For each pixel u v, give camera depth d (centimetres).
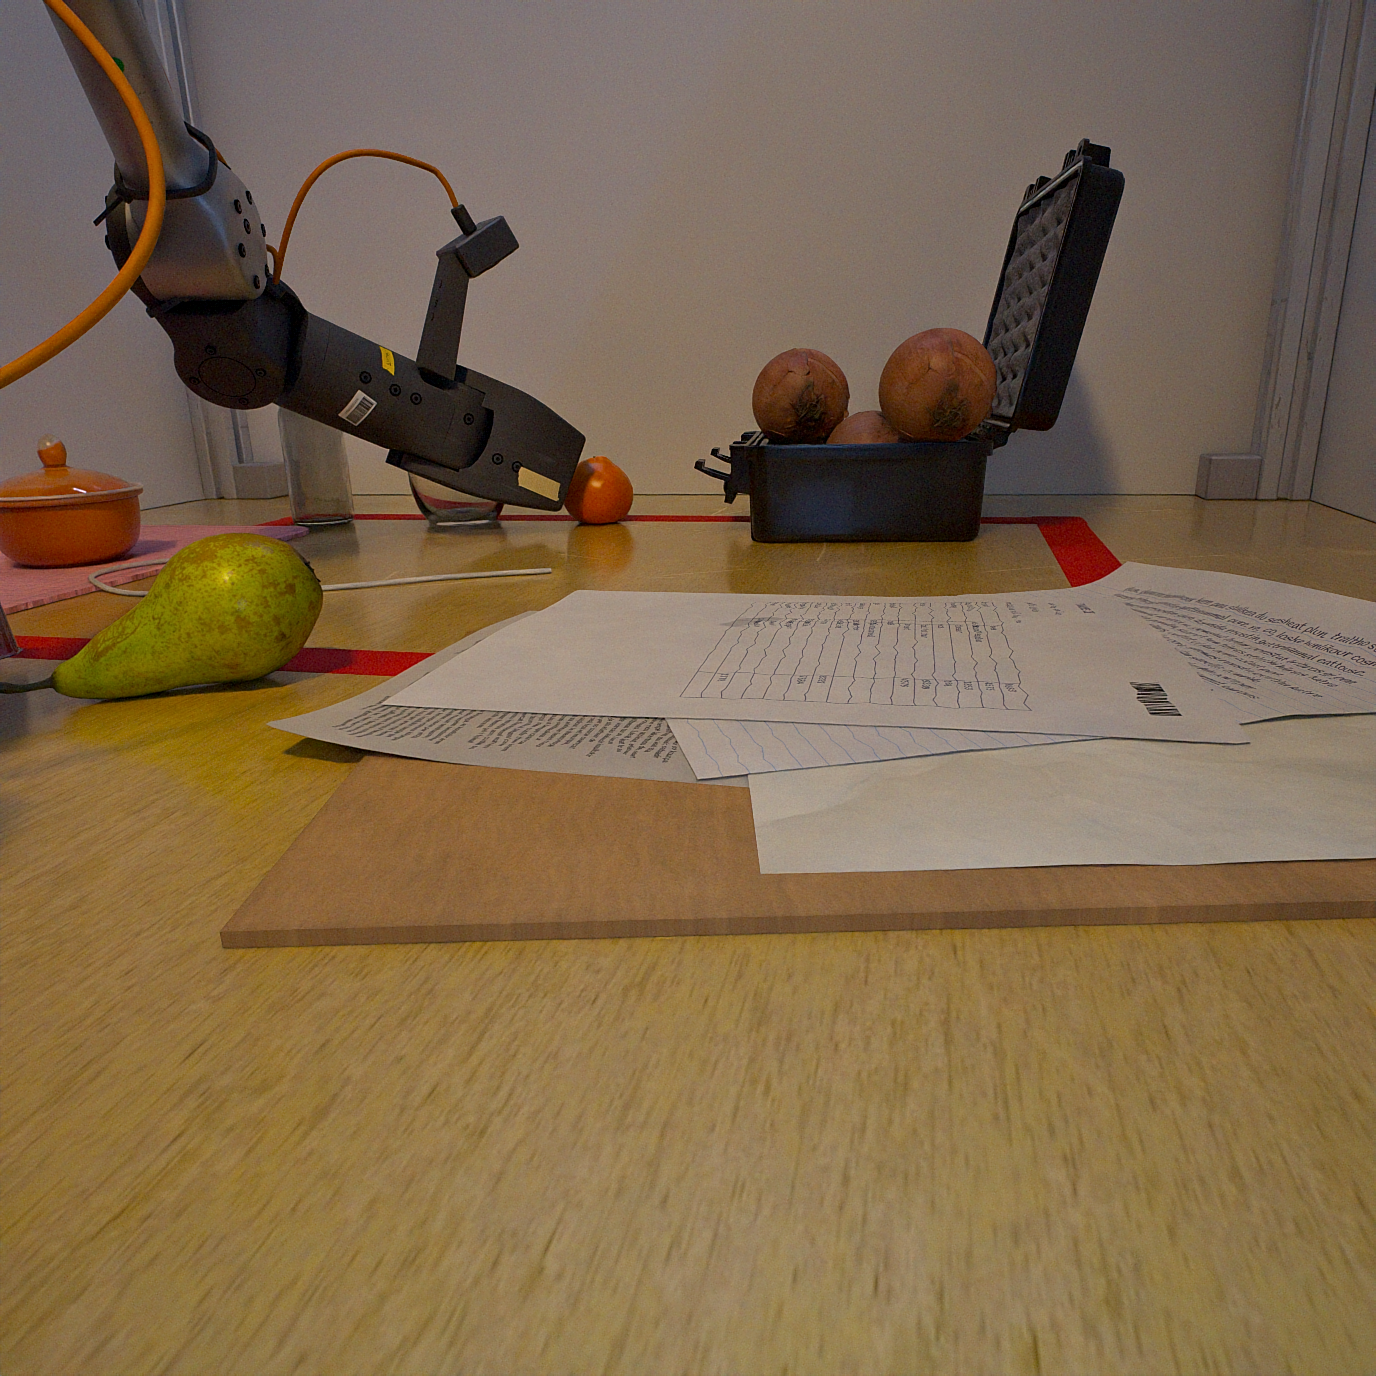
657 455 97.8
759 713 32.5
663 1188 14.4
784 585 55.1
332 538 76.7
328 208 98.1
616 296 94.2
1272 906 20.7
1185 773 27.0
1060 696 33.3
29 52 84.0
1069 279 61.2
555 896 21.7
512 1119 15.8
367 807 26.6
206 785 29.5
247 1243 13.6
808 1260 13.1
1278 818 24.2
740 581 56.5
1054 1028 17.6
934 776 27.4
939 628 42.5
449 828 25.2
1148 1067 16.6
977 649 39.1
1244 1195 14.0
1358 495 73.1
